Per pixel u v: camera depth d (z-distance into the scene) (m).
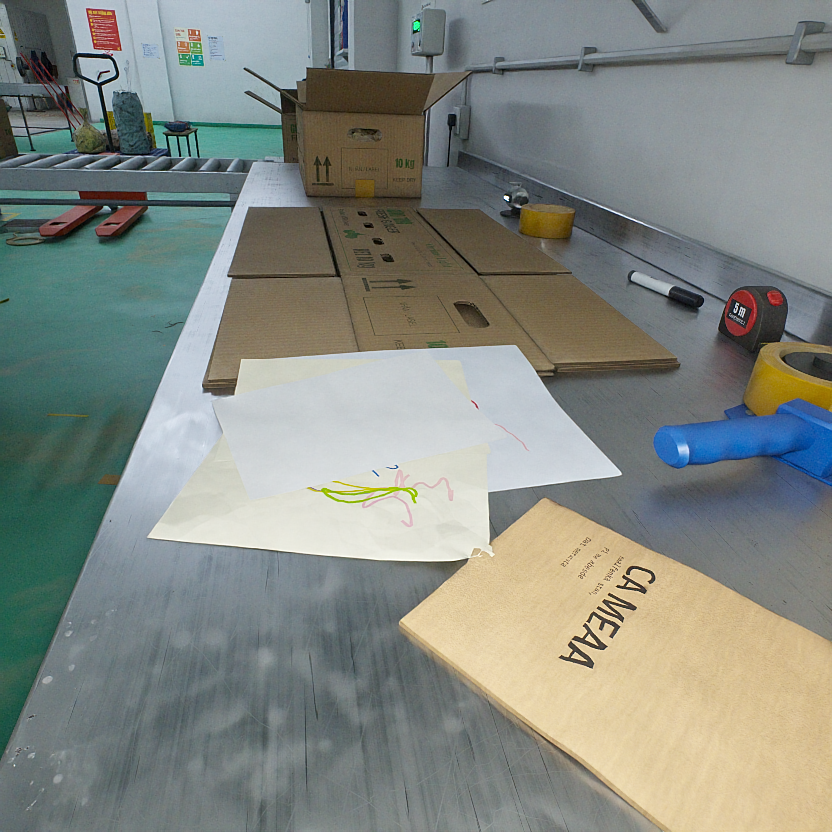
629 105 1.094
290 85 14.578
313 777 0.233
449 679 0.275
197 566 0.331
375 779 0.234
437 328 0.632
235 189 2.120
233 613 0.303
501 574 0.331
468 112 2.052
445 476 0.417
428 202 1.422
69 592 1.380
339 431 0.460
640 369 0.600
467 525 0.370
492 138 1.847
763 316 0.634
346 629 0.298
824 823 0.223
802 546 0.369
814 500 0.413
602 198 1.209
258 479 0.402
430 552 0.346
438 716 0.258
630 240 1.038
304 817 0.221
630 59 1.039
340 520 0.370
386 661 0.282
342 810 0.223
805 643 0.298
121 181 2.037
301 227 1.008
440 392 0.522
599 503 0.399
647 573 0.336
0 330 2.733
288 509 0.377
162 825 0.216
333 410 0.490
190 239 4.419
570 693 0.266
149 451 0.430
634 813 0.227
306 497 0.388
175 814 0.220
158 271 3.664
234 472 0.410
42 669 0.271
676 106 0.961
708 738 0.251
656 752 0.244
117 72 4.832
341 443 0.446
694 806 0.227
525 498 0.400
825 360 0.493
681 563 0.343
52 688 0.262
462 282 0.767
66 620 0.295
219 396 0.509
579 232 1.189
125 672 0.271
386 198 1.446
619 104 1.127
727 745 0.249
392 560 0.342
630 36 1.078
